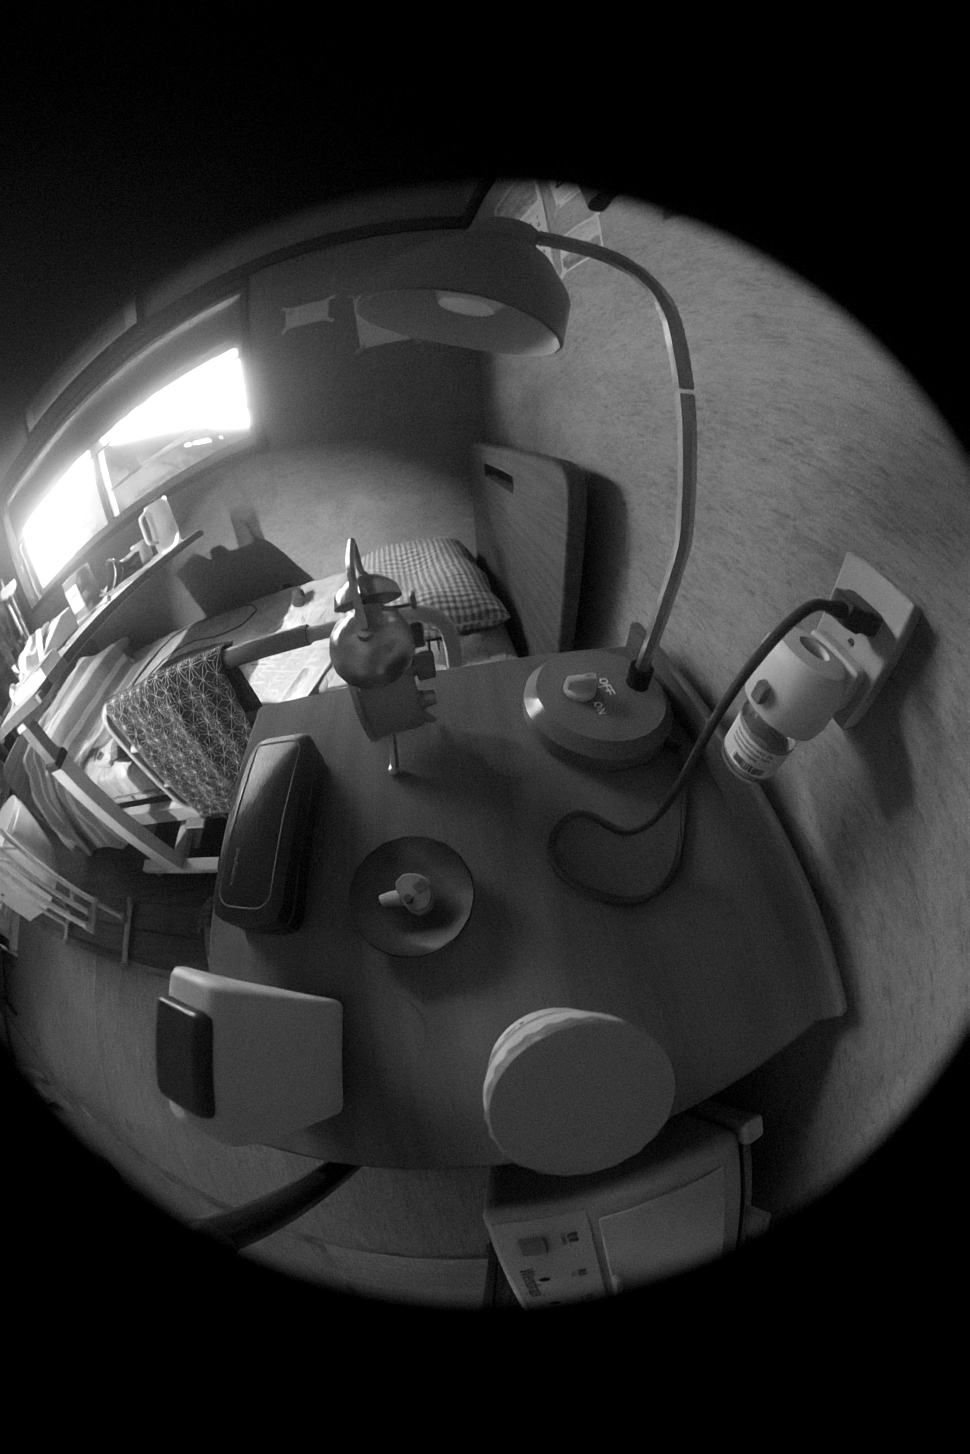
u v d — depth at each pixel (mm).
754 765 168
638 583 392
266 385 580
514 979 180
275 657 802
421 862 227
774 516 164
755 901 188
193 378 423
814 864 184
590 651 329
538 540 525
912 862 88
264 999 105
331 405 725
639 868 218
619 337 194
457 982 180
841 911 148
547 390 419
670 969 171
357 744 304
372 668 190
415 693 229
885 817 117
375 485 999
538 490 460
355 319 472
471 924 204
